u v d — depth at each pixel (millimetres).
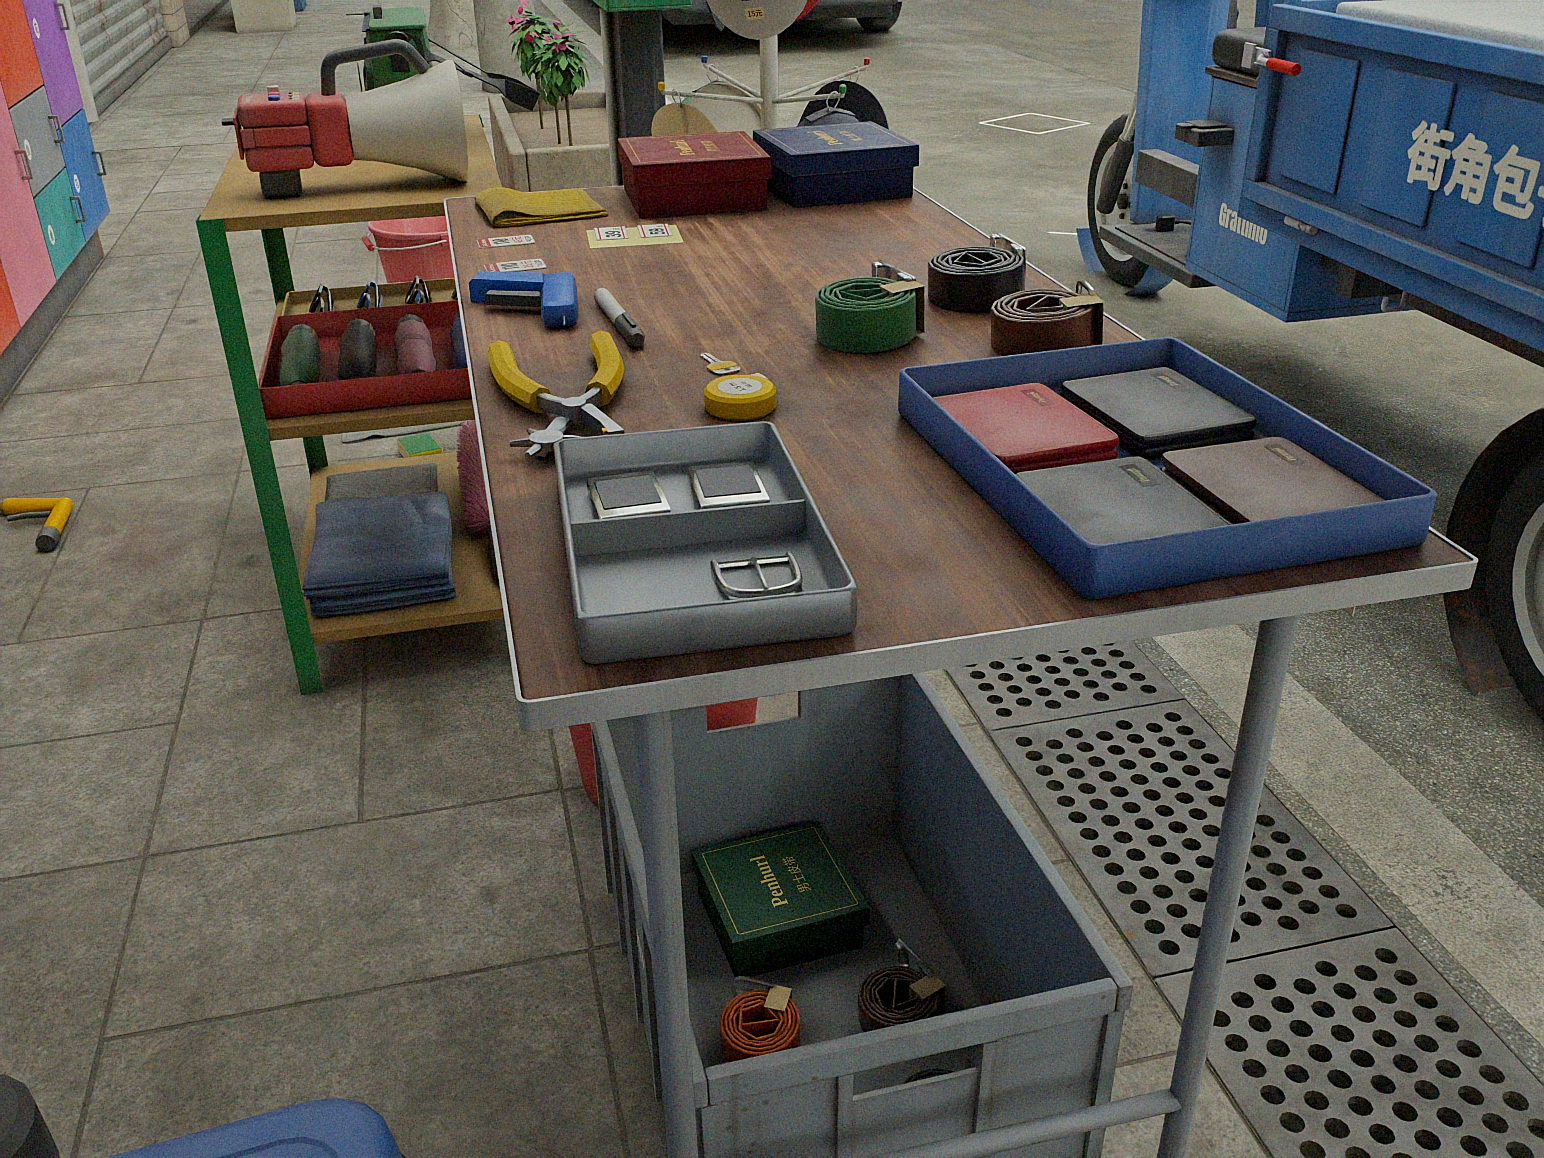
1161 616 743
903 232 1451
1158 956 1489
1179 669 1995
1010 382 1011
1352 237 1954
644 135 2509
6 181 3130
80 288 3808
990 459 843
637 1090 1340
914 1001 1373
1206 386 997
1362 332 3309
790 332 1165
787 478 861
